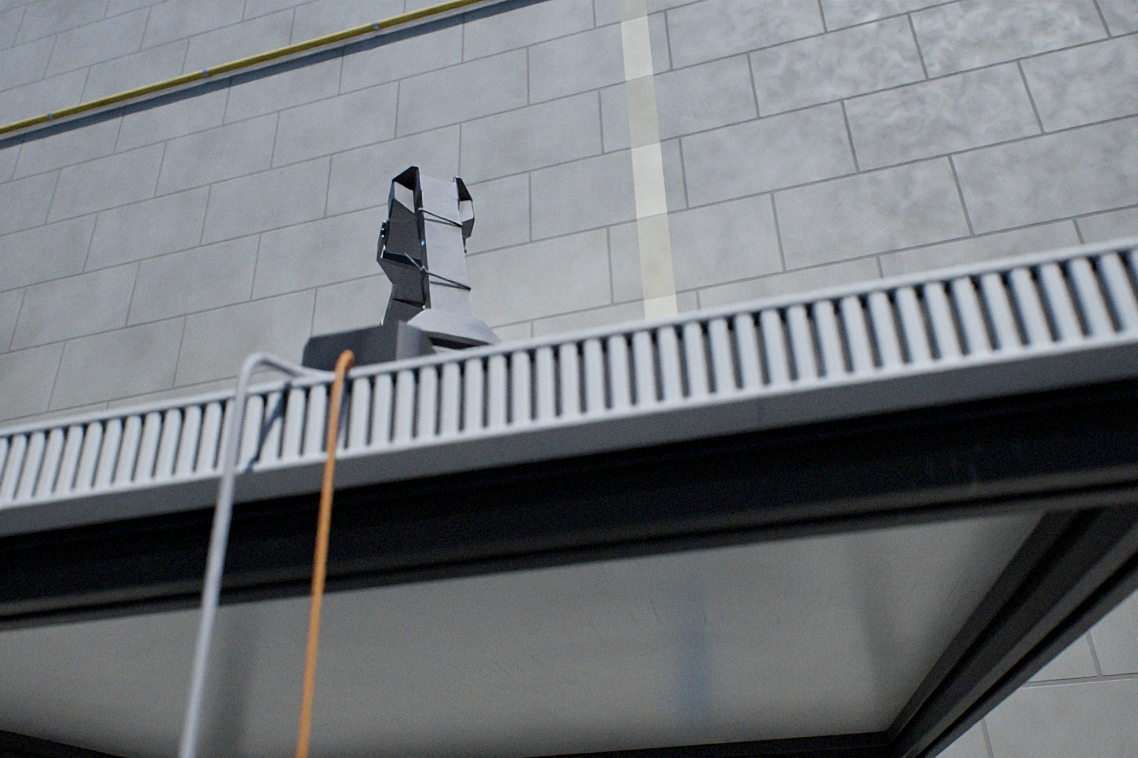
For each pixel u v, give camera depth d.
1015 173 1.811
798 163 1.965
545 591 0.650
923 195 1.847
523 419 0.401
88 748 1.160
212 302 2.271
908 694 1.030
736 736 1.252
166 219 2.455
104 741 1.120
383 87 2.445
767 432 0.413
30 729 1.036
